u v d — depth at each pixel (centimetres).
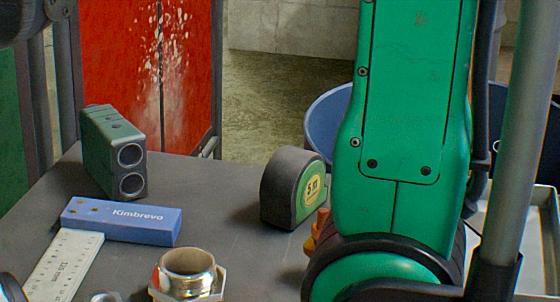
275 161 73.0
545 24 22.5
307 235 72.5
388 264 29.8
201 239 71.5
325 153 130.6
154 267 62.6
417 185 29.4
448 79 28.1
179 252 62.8
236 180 82.6
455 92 28.3
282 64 341.2
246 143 267.2
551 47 22.7
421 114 28.7
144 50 159.3
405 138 29.0
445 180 29.0
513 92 23.8
